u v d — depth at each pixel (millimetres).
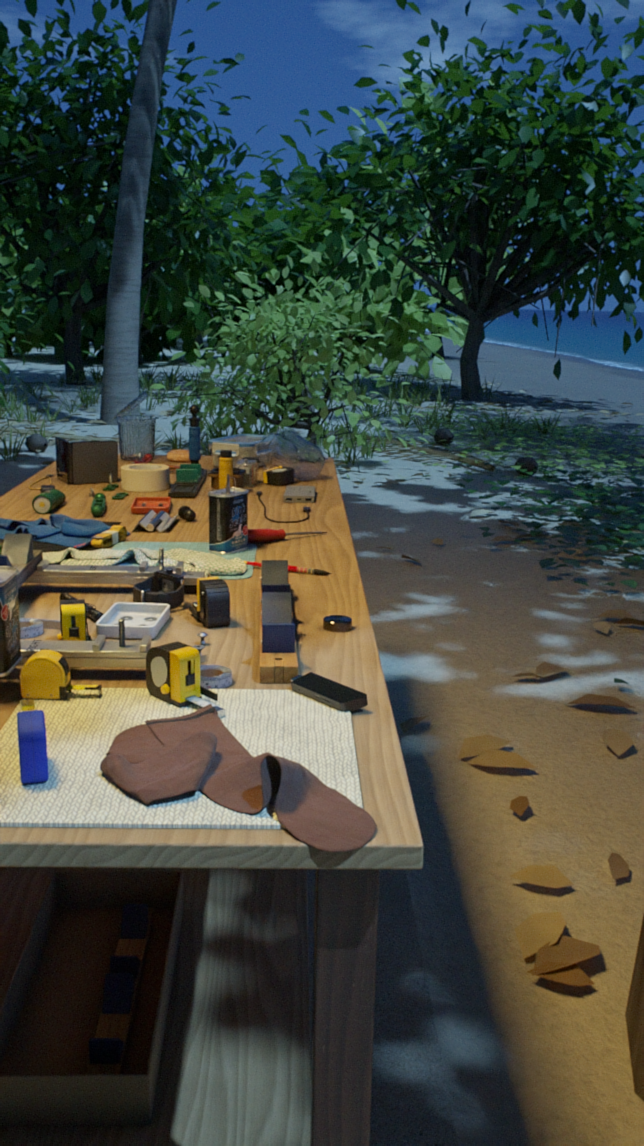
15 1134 1319
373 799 964
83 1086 1322
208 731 1094
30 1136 1316
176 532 2063
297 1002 1585
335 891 945
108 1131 1328
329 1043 984
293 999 1592
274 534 1985
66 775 991
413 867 889
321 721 1132
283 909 1830
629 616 4335
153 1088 1372
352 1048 986
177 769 969
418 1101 1691
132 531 2064
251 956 1696
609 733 3165
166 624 1475
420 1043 1827
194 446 2707
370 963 964
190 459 2719
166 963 1550
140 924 1704
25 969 1579
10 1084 1317
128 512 2249
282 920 1798
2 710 1155
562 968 2023
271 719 1134
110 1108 1331
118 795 953
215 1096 1392
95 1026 1517
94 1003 1567
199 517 2210
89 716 1133
